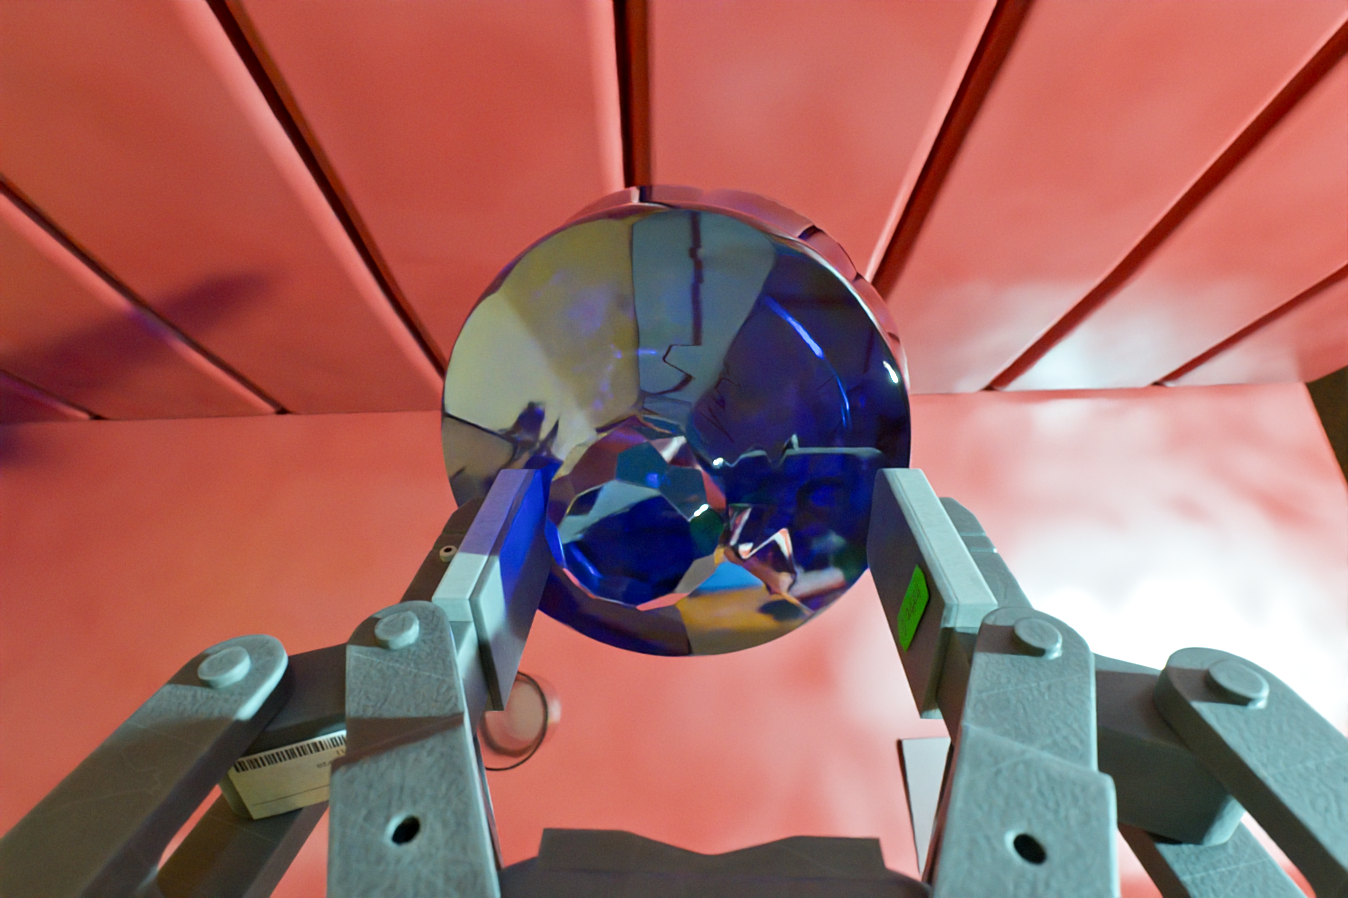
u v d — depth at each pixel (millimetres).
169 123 278
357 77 264
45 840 59
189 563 507
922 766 464
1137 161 321
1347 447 1037
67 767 457
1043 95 285
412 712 71
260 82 272
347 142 291
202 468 534
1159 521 534
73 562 506
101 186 306
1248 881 71
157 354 438
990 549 100
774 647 494
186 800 65
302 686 81
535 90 272
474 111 280
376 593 502
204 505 524
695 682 484
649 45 259
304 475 534
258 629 491
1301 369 542
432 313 406
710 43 258
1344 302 442
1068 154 315
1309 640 503
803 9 247
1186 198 354
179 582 502
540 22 247
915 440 555
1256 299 433
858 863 57
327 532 518
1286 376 554
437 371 491
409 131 287
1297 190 343
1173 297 426
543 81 269
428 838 54
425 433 549
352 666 77
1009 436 558
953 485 541
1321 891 56
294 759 77
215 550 511
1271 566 522
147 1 234
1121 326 460
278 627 492
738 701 480
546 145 297
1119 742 72
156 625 491
